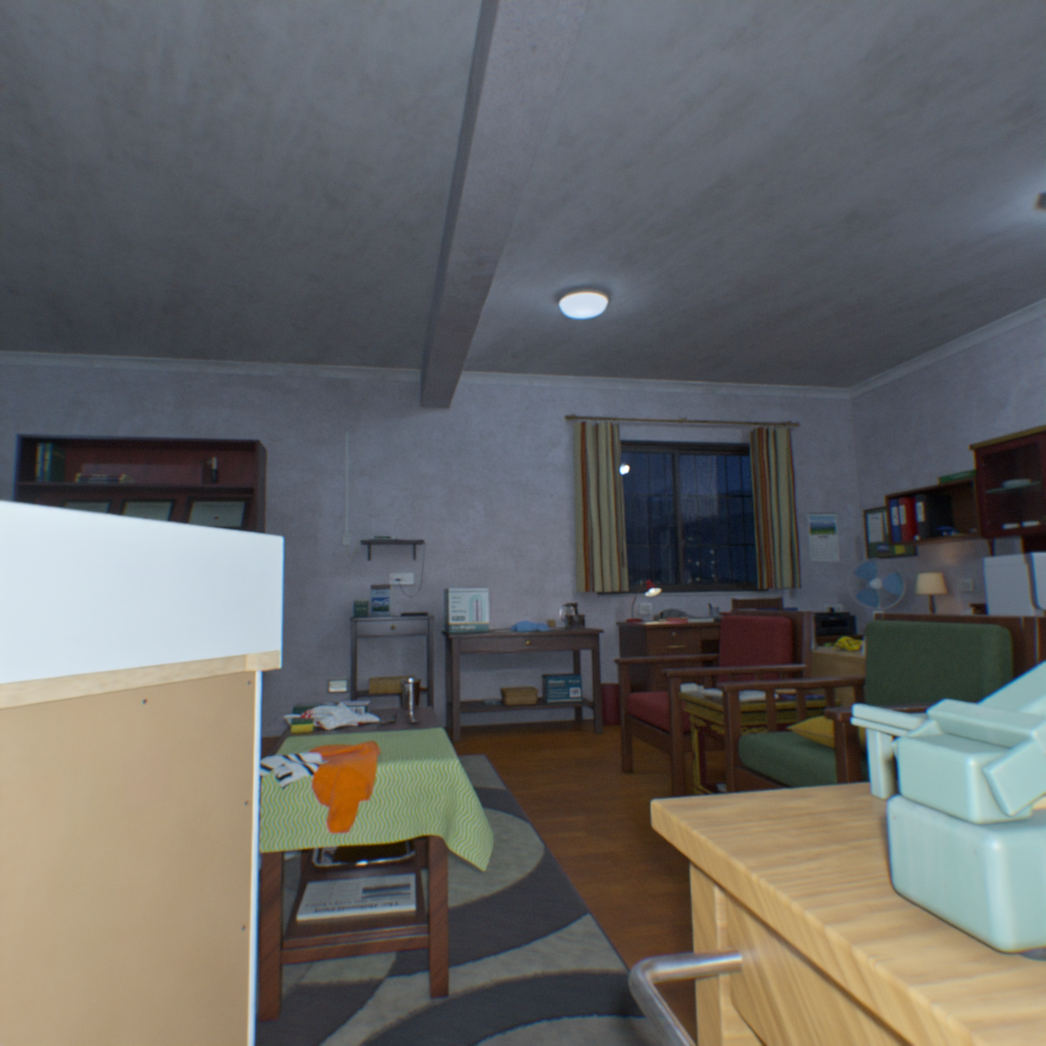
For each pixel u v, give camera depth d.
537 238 3.460
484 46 2.016
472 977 1.718
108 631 0.552
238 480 5.074
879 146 2.800
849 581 5.979
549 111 2.162
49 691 0.516
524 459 5.537
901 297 4.243
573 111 2.562
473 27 2.177
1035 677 0.407
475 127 2.230
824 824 0.553
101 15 2.105
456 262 3.116
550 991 1.649
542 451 5.574
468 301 3.525
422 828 1.657
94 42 2.205
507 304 4.226
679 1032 0.439
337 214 3.209
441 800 1.660
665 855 2.521
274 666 0.743
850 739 1.952
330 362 5.179
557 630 4.879
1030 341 4.476
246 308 4.206
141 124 2.584
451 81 2.402
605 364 5.351
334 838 1.594
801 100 2.530
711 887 0.567
